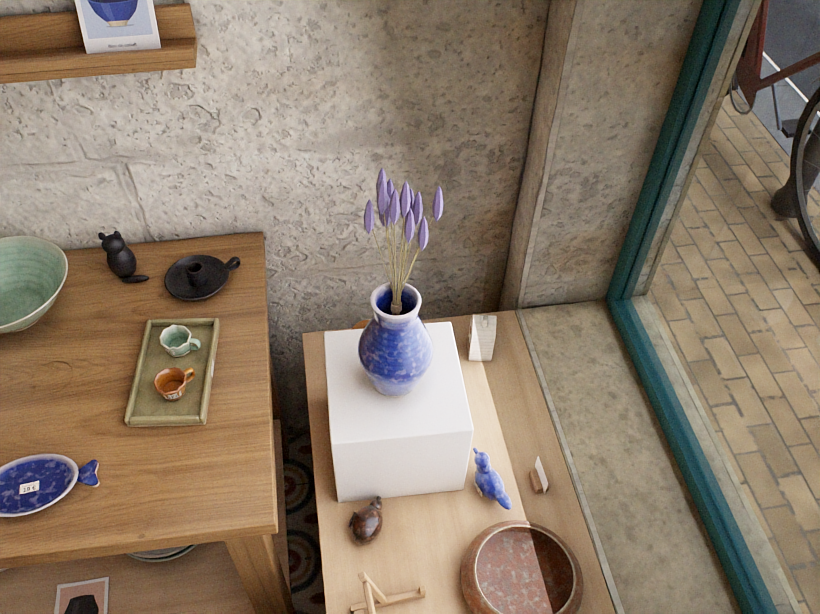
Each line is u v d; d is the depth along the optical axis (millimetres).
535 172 1311
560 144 1224
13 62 986
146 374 1153
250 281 1301
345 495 1218
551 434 1336
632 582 1157
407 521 1218
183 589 1476
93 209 1290
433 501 1243
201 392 1133
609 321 1521
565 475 1281
